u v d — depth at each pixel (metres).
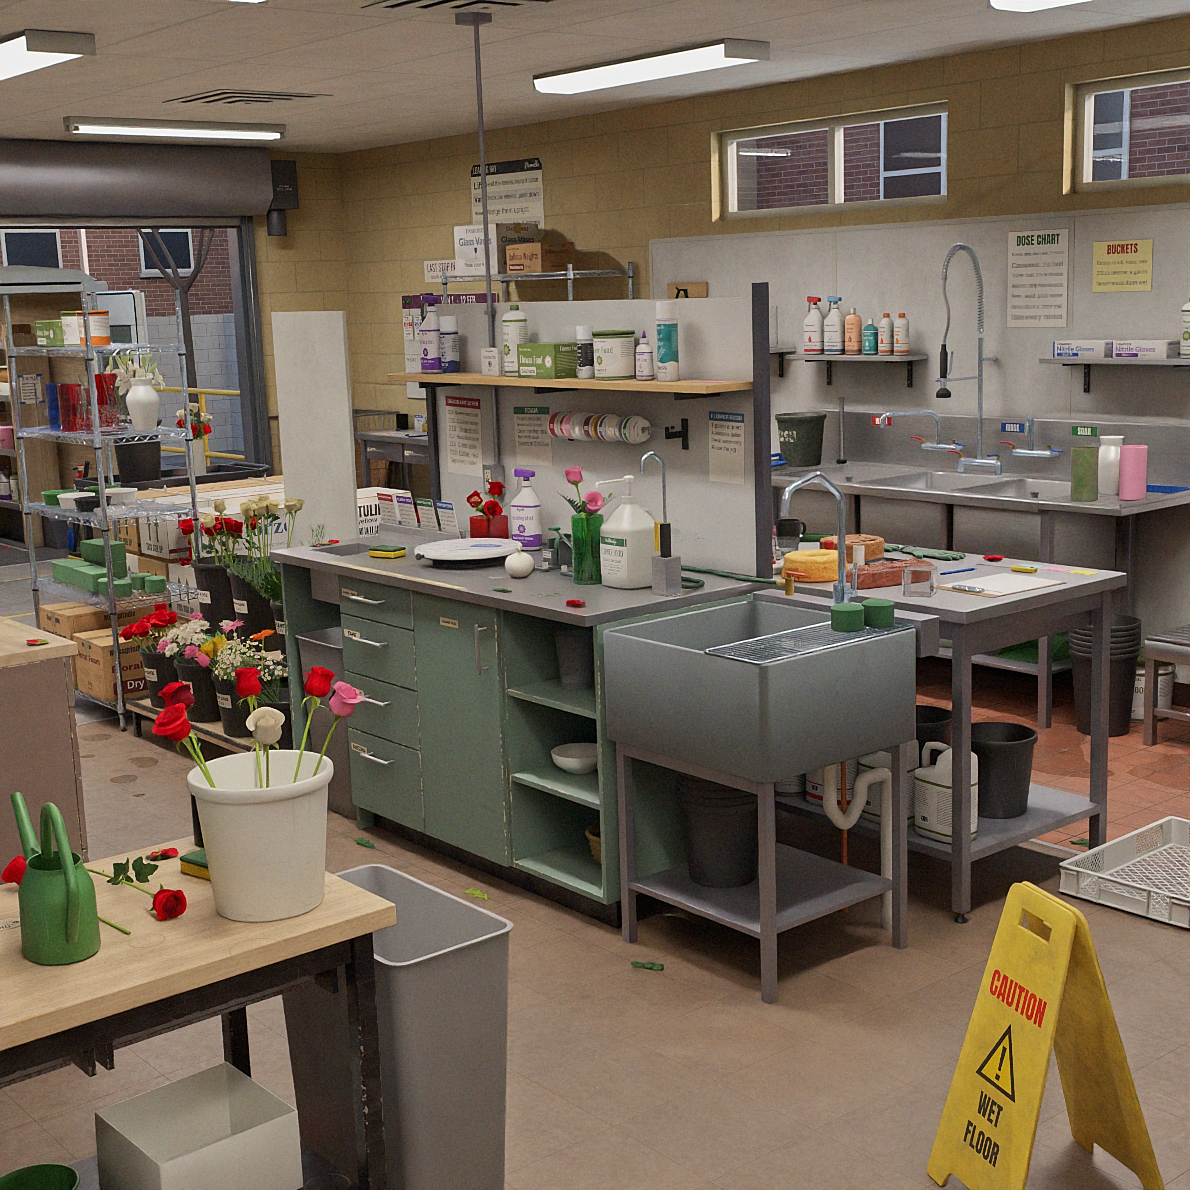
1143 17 6.389
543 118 9.311
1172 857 5.120
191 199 10.196
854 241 7.840
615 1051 3.970
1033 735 4.966
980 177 7.249
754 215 8.419
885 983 4.296
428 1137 3.069
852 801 4.505
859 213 7.796
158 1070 3.965
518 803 4.963
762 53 6.579
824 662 4.137
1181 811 5.559
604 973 4.417
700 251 8.645
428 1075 3.045
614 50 6.685
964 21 6.283
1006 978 3.255
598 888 4.732
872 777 4.514
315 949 2.777
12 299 12.688
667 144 8.724
